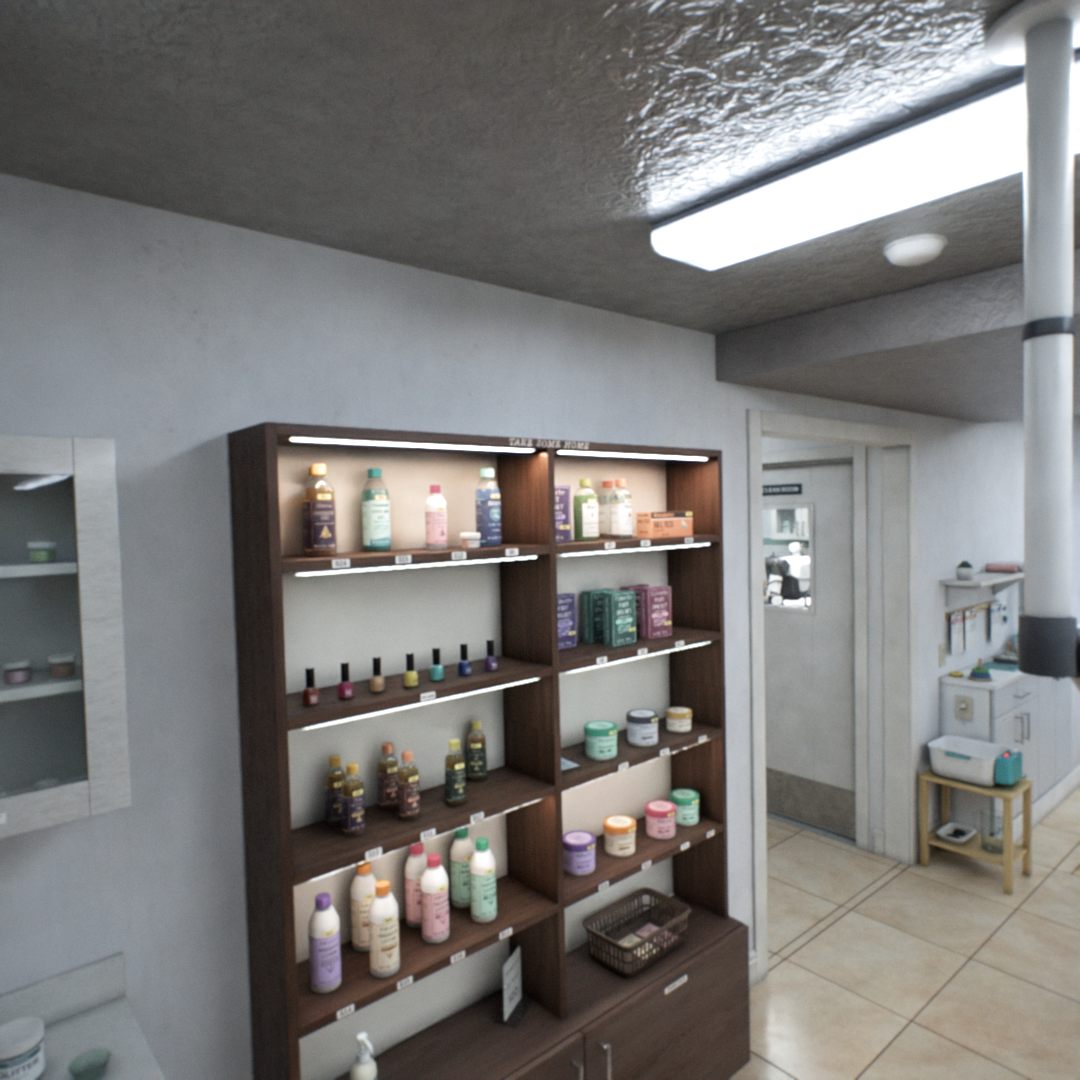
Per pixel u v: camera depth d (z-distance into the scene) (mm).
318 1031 1670
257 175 1315
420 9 894
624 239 1667
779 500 4233
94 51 959
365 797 1738
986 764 3468
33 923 1330
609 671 2265
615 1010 1904
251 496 1437
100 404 1387
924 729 3788
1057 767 4397
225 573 1538
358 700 1538
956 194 1466
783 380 2634
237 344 1547
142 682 1440
